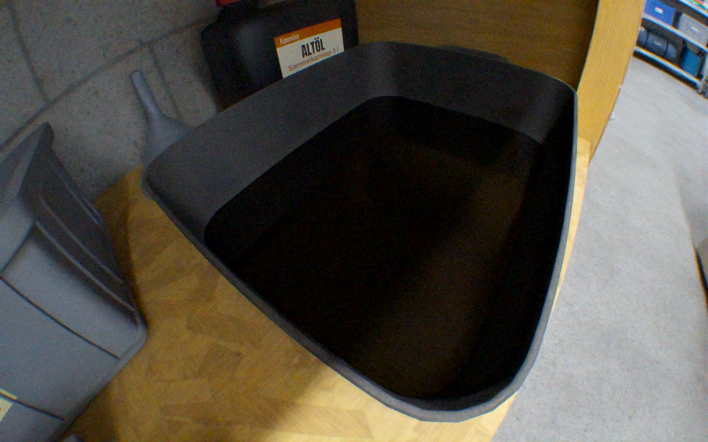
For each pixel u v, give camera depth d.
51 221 0.134
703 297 0.323
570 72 0.346
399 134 0.344
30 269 0.092
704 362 0.237
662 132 0.788
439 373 0.160
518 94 0.310
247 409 0.160
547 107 0.292
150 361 0.181
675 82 1.514
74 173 0.320
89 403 0.143
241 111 0.262
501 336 0.130
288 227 0.253
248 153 0.286
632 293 0.384
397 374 0.162
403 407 0.080
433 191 0.270
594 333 0.355
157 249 0.265
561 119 0.267
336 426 0.153
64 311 0.118
